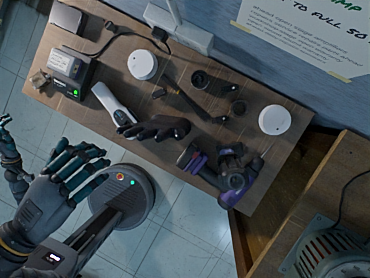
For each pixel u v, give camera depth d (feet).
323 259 2.156
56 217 1.076
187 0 1.414
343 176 2.432
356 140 2.370
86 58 2.488
